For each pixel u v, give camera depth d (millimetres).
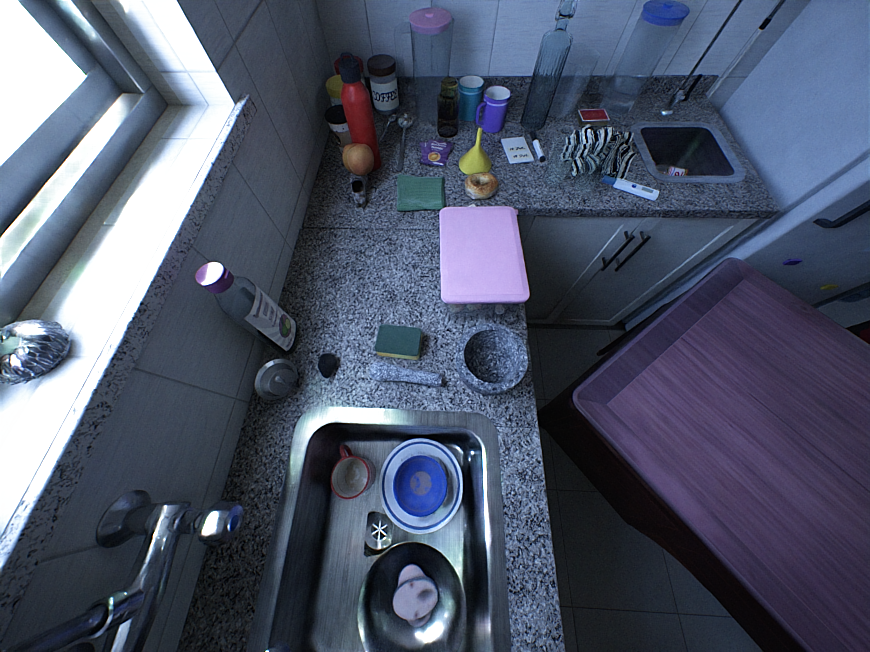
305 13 787
